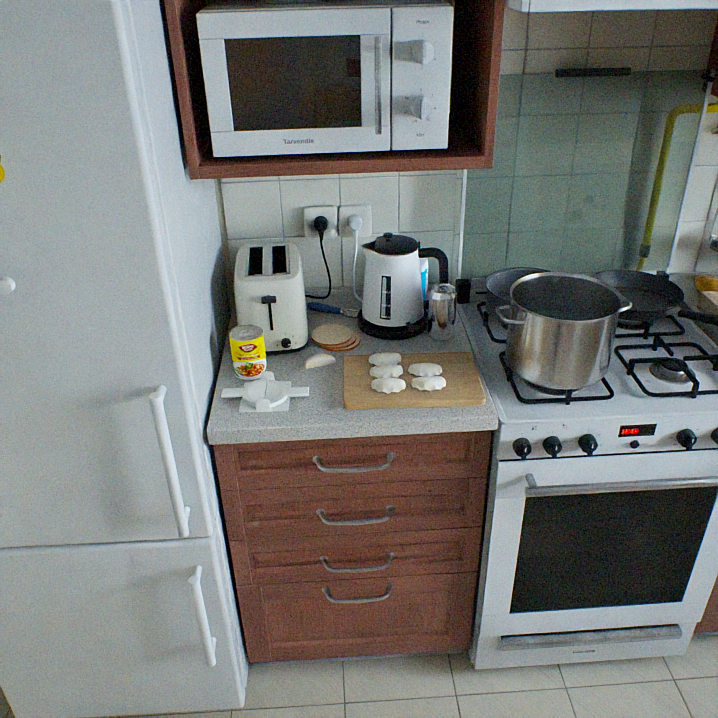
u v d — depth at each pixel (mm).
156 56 1174
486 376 1604
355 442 1501
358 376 1552
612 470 1536
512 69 1671
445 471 1559
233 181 1773
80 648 1660
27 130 1041
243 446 1490
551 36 1638
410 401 1466
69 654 1669
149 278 1177
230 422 1442
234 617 1735
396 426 1441
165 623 1630
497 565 1672
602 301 1552
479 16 1360
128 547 1499
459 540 1676
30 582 1535
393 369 1542
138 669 1713
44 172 1074
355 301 1902
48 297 1184
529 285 1585
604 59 1671
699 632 1918
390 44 1298
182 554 1516
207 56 1263
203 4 1514
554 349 1435
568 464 1519
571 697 1877
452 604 1794
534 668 1954
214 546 1517
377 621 1813
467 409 1464
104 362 1256
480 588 1777
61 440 1340
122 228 1128
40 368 1255
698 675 1922
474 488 1590
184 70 1265
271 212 1821
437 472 1559
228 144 1347
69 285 1175
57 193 1093
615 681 1913
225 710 1867
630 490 1488
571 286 1591
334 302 1900
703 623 1898
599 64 1677
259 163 1367
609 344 1462
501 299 1710
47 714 1788
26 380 1266
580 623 1806
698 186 1851
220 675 1743
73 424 1322
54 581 1538
